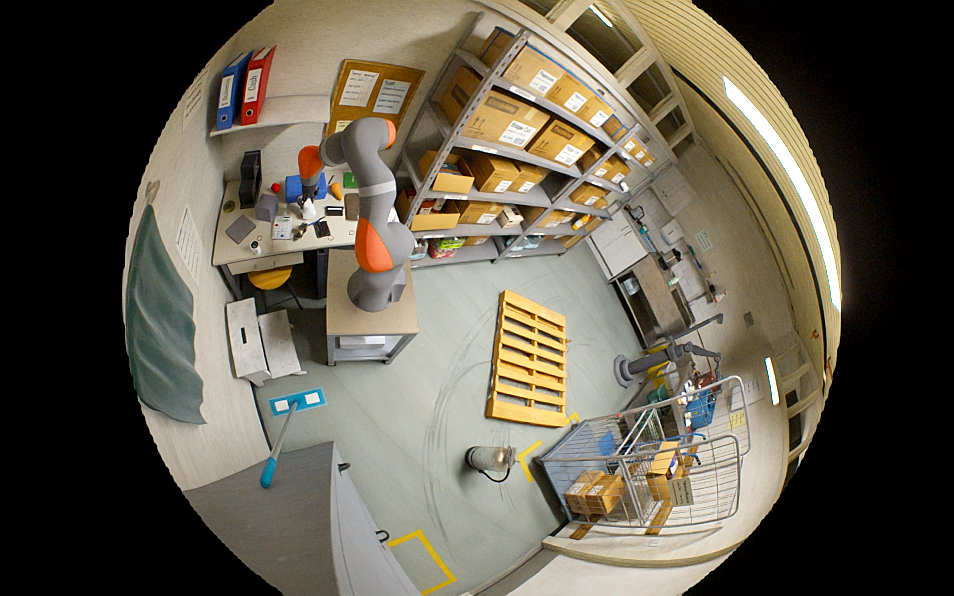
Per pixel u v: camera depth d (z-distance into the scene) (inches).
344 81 35.00
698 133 88.24
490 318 97.46
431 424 69.20
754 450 38.76
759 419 49.17
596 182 78.15
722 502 31.81
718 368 81.23
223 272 39.06
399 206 66.67
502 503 65.93
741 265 100.90
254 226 38.25
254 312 40.61
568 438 81.69
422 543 48.82
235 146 31.81
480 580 47.04
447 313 89.15
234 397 31.85
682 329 119.78
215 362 27.30
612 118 63.43
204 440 14.59
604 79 54.88
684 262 132.03
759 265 90.42
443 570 45.57
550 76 37.20
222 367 30.08
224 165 33.30
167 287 11.64
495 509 63.89
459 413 75.01
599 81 55.54
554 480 71.03
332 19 20.44
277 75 24.98
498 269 111.16
